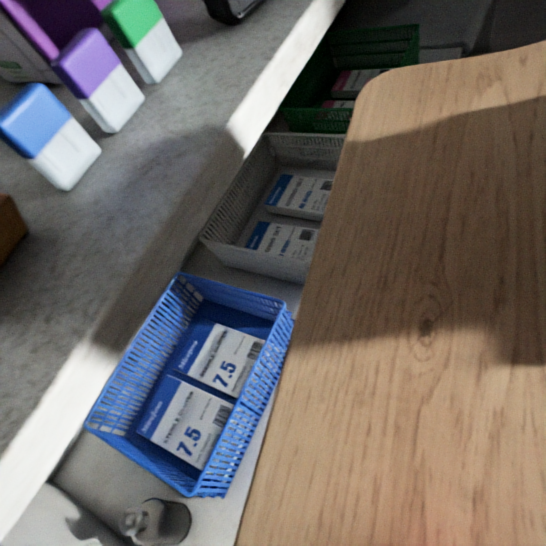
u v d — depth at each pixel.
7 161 0.414
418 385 0.204
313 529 0.185
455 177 0.265
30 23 0.428
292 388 0.226
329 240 0.273
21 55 0.465
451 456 0.182
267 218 1.055
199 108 0.336
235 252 0.904
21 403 0.228
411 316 0.224
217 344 0.888
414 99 0.319
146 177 0.308
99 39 0.328
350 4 1.510
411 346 0.216
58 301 0.265
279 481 0.202
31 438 0.221
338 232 0.274
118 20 0.339
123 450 0.704
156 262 0.273
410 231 0.255
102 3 0.483
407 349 0.215
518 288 0.212
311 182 1.017
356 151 0.310
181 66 0.392
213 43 0.396
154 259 0.271
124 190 0.308
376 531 0.177
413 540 0.171
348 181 0.296
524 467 0.171
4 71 0.513
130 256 0.264
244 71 0.344
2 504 0.218
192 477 0.755
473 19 1.205
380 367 0.215
